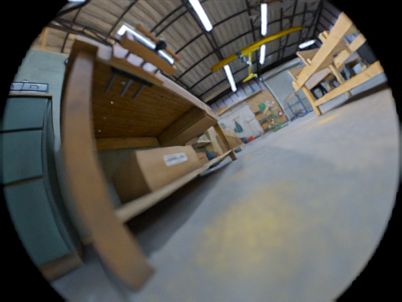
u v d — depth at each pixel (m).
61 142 0.422
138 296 0.075
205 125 1.379
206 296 0.074
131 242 0.150
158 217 0.549
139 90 0.507
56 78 0.373
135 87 0.521
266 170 0.480
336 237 0.051
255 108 5.796
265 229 0.164
